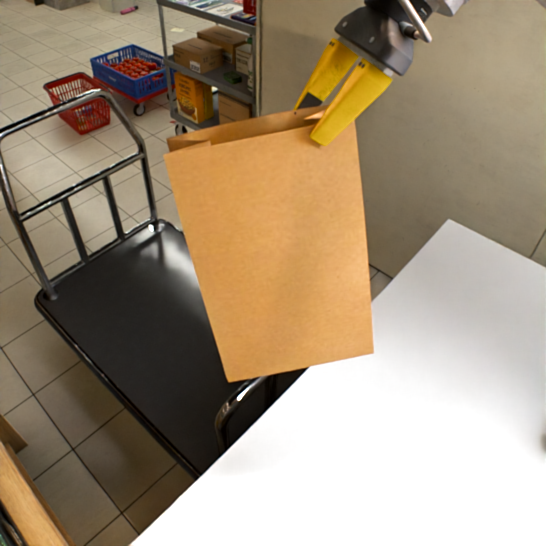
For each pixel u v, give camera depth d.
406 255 2.033
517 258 1.165
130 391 1.453
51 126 3.267
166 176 2.801
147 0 5.530
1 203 2.618
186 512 0.734
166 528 0.715
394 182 1.881
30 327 1.977
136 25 4.843
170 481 1.509
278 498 0.752
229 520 0.726
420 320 1.026
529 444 0.807
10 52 4.369
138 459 1.563
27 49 4.411
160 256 1.901
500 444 0.810
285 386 1.469
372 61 0.423
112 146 3.057
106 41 4.505
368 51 0.411
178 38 4.526
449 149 1.628
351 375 0.927
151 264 1.868
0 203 2.618
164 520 0.724
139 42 4.463
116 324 1.648
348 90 0.422
